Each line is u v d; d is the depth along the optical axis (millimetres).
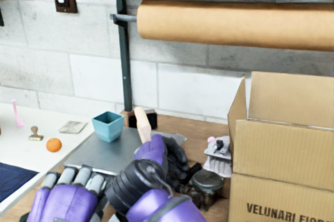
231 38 1179
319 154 732
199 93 1508
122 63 1544
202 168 1221
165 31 1248
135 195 651
